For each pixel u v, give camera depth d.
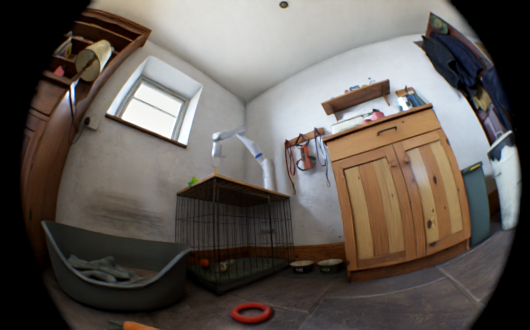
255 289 0.689
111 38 0.392
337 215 1.091
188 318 0.331
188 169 1.212
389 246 0.523
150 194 0.884
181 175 1.142
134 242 0.652
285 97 1.743
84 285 0.119
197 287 0.656
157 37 0.894
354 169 0.722
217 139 1.146
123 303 0.212
